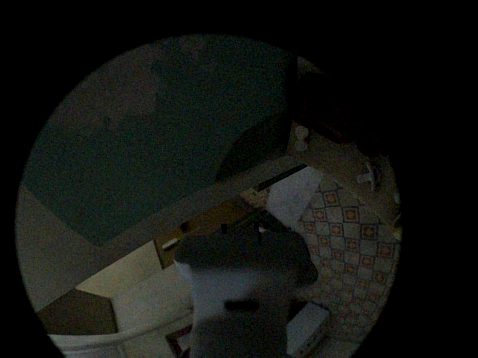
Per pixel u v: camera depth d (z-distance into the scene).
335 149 0.138
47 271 0.128
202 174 0.209
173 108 0.112
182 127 0.136
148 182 0.168
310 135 0.168
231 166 0.228
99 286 1.322
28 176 0.051
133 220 0.197
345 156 0.127
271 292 0.056
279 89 0.133
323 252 0.923
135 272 1.416
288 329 1.136
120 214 0.174
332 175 0.171
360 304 0.549
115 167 0.126
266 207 1.495
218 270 0.060
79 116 0.060
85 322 0.588
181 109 0.117
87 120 0.069
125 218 0.185
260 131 0.195
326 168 0.176
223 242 0.178
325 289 1.005
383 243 0.345
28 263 0.089
